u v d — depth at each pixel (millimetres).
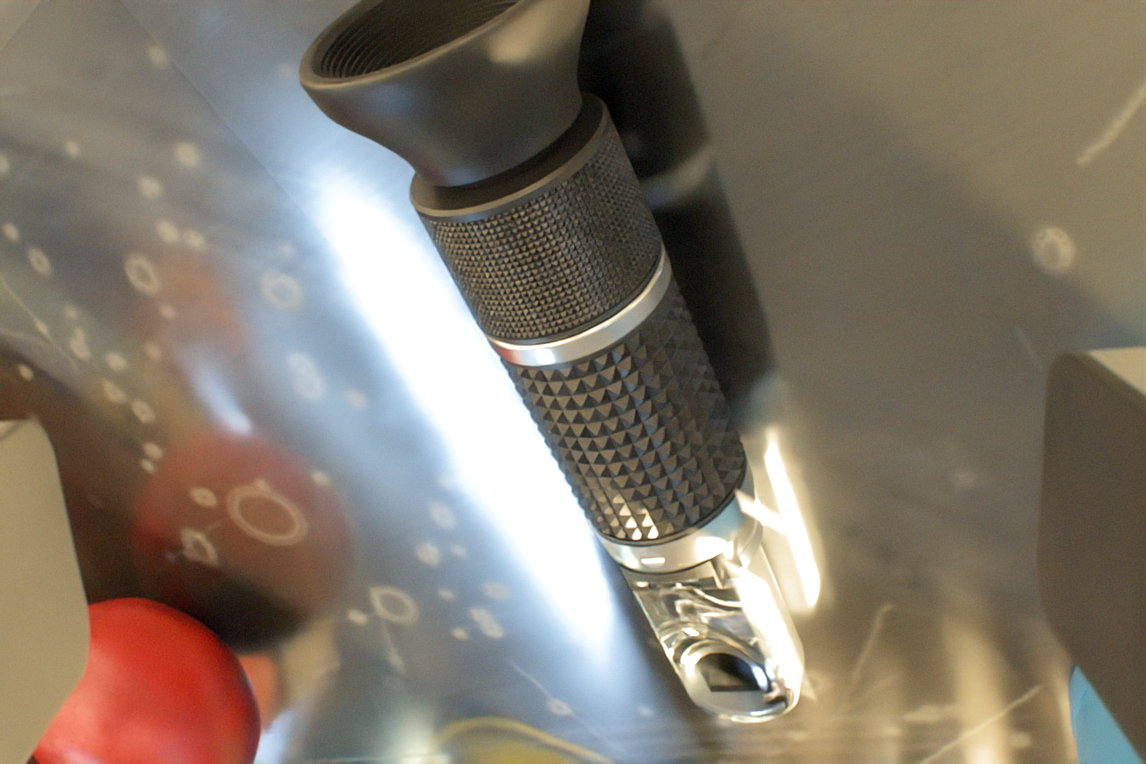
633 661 271
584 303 172
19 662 82
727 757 285
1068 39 158
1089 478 81
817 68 173
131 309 247
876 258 190
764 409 215
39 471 89
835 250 191
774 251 194
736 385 214
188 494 281
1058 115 165
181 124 213
